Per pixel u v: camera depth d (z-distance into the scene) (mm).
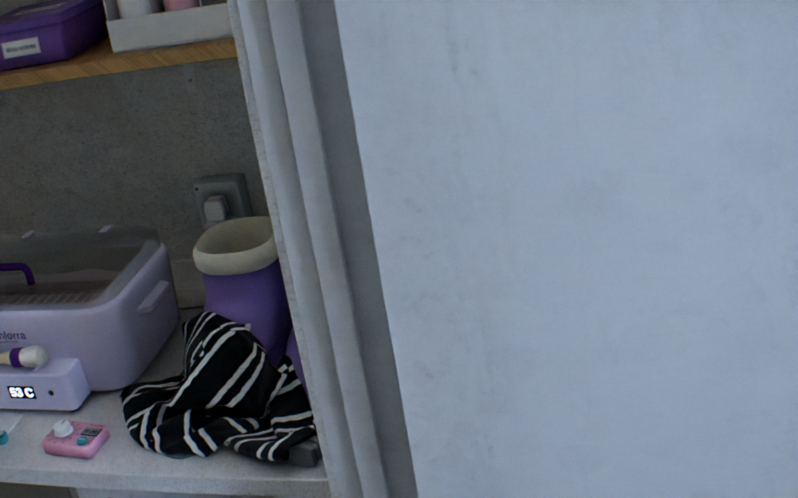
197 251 1488
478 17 830
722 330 891
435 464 1040
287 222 1007
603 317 917
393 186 917
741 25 773
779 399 905
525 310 935
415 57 859
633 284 896
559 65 829
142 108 1686
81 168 1760
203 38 1409
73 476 1328
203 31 1404
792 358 884
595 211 876
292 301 1052
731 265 863
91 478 1321
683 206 852
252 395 1379
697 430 942
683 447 954
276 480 1254
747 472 948
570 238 893
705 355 906
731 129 812
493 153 878
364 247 1002
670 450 960
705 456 952
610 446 975
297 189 989
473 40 839
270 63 939
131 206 1772
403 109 882
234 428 1341
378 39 860
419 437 1030
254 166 1692
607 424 965
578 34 813
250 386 1382
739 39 779
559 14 811
